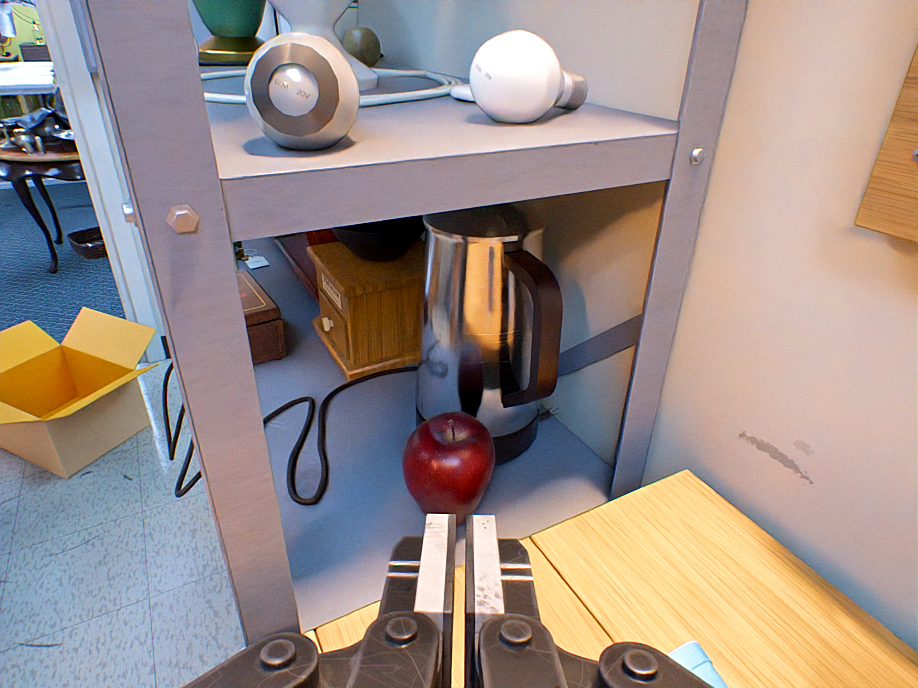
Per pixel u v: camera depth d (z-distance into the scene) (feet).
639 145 1.192
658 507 1.446
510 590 0.373
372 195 0.969
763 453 1.387
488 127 1.244
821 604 1.214
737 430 1.440
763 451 1.385
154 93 0.758
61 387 6.608
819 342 1.206
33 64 15.442
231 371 0.977
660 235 1.327
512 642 0.300
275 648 0.291
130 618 4.378
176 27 0.739
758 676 1.080
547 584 1.247
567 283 1.928
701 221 1.402
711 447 1.526
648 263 1.585
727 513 1.431
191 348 0.928
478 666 0.306
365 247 2.188
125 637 4.246
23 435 5.641
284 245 3.354
